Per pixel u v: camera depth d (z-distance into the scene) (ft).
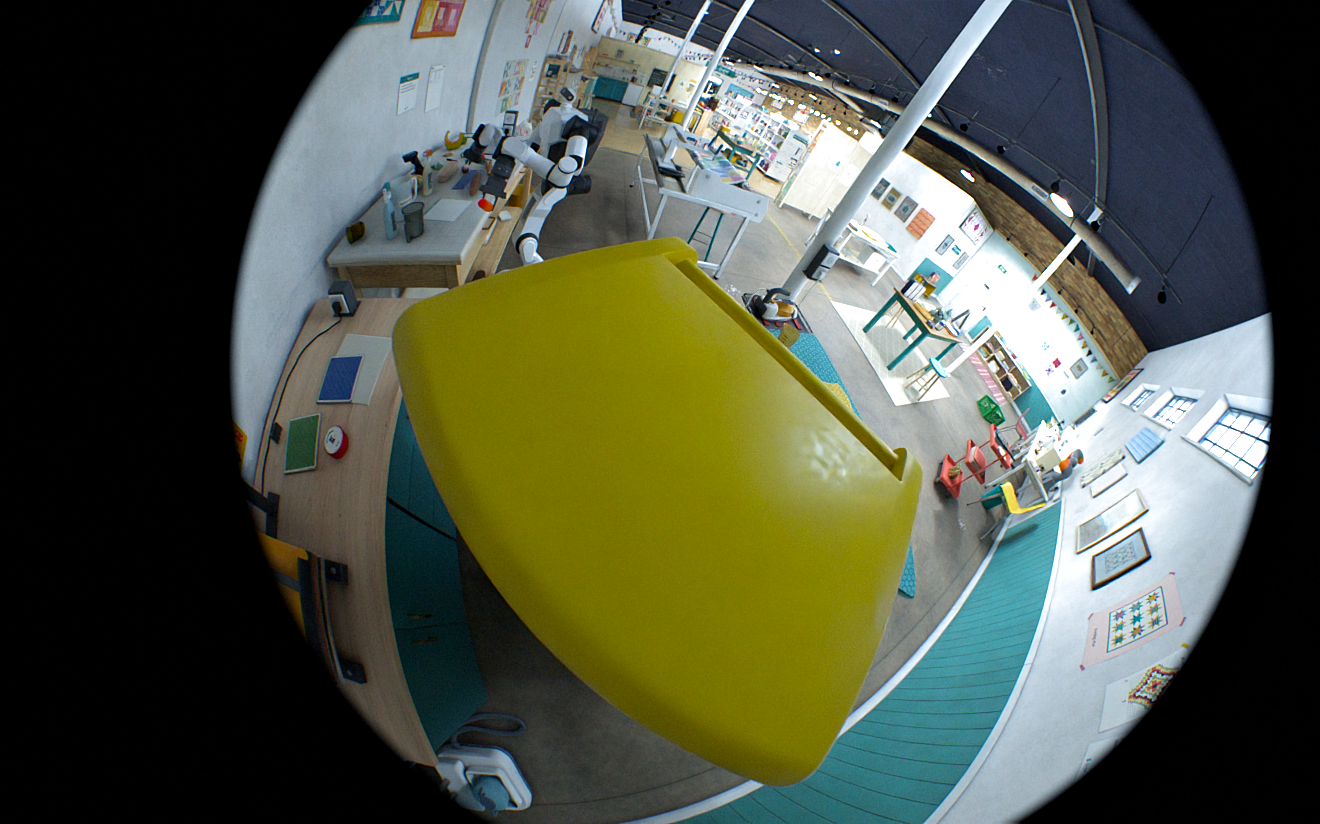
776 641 0.849
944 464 9.280
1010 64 5.376
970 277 25.703
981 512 9.418
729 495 1.185
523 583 0.630
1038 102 6.072
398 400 1.661
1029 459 9.176
